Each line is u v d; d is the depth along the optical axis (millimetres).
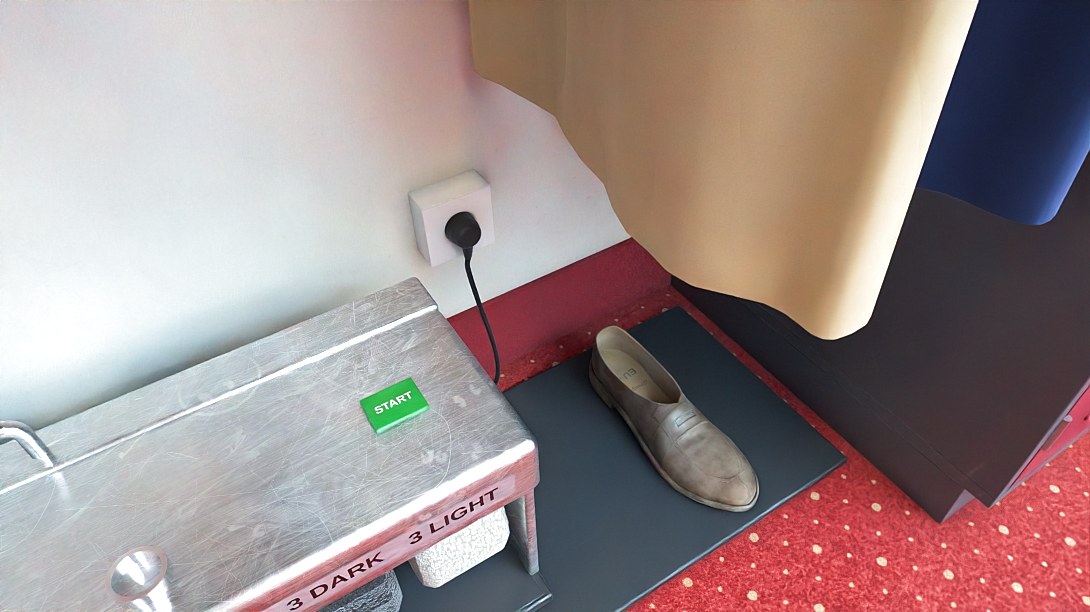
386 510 567
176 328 759
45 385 718
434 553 692
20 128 577
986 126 469
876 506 903
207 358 802
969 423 785
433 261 846
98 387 751
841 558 857
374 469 594
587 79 492
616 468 937
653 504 899
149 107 618
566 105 552
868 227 363
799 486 912
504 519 730
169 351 771
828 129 351
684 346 1084
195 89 630
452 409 635
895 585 832
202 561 541
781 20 329
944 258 732
